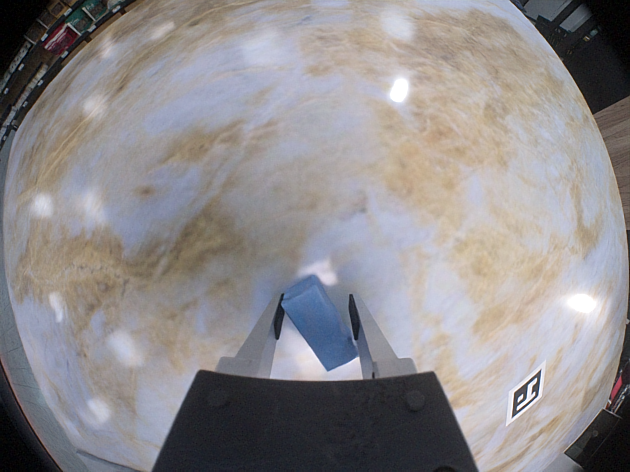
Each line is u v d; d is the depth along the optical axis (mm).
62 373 153
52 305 158
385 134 165
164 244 162
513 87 170
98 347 156
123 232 162
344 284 160
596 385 148
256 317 159
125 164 165
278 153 165
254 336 100
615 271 159
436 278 160
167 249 161
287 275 161
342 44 170
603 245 161
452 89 168
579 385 150
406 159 165
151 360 157
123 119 168
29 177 167
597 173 166
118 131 167
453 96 168
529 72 173
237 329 159
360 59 169
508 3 185
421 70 169
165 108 168
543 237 162
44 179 166
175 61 171
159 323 159
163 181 164
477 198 163
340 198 163
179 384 156
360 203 163
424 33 172
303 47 170
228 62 170
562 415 148
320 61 169
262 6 174
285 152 165
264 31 172
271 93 167
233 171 164
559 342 156
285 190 163
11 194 166
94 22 575
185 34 173
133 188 164
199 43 172
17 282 158
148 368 156
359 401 52
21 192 166
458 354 157
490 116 167
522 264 161
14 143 173
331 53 170
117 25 180
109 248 161
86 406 151
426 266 161
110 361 156
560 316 157
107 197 164
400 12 174
